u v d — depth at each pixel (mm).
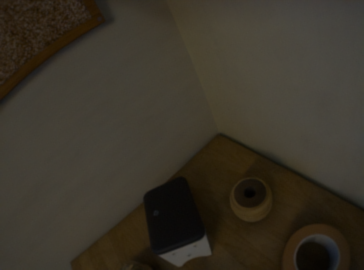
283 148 359
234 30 259
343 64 156
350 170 231
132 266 283
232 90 375
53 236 351
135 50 331
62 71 267
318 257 216
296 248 215
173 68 395
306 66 203
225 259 287
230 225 333
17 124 245
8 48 190
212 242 321
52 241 352
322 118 231
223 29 275
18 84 226
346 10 114
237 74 329
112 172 398
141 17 310
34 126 266
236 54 294
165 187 376
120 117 365
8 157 247
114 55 311
